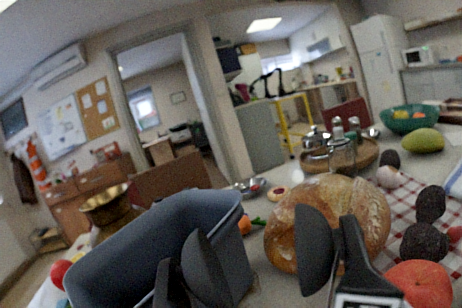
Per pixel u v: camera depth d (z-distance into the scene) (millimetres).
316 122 4591
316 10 3176
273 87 5114
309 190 265
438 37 1603
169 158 4056
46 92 1695
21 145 1623
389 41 1979
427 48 1604
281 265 241
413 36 1981
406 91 2079
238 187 573
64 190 1593
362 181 250
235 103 2540
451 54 1525
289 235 239
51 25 1117
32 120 1682
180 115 4676
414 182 312
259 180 574
